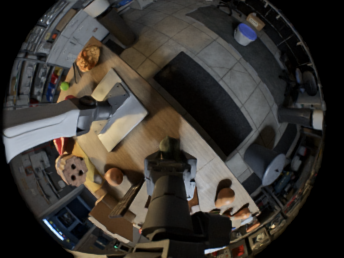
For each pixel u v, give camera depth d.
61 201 0.808
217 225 0.060
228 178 0.257
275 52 0.652
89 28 0.734
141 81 0.270
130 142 0.299
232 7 0.569
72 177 0.275
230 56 0.930
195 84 1.071
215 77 1.018
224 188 0.247
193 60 1.035
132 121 0.279
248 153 0.950
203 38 0.959
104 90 0.285
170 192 0.108
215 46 0.949
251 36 0.598
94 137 0.330
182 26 0.975
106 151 0.325
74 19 0.370
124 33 0.856
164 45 1.068
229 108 1.029
